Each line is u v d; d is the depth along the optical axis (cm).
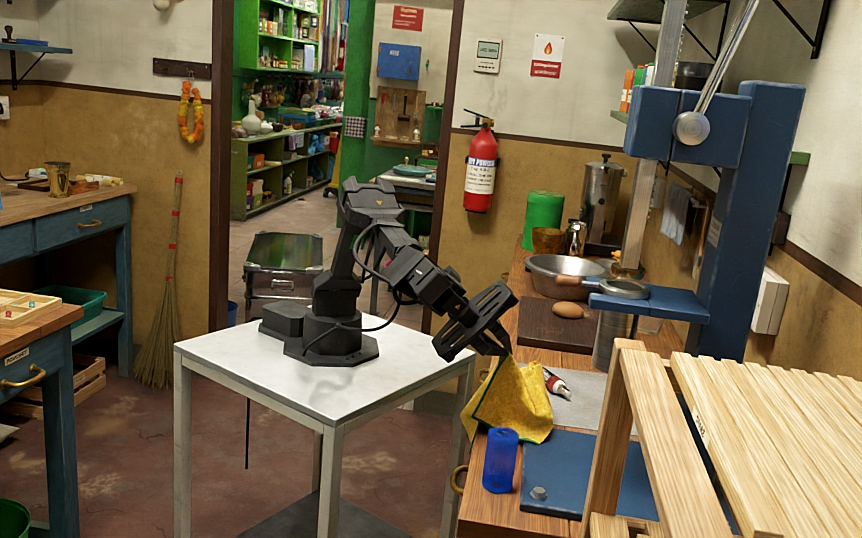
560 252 252.4
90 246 309.2
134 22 281.0
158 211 300.5
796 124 88.1
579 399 134.2
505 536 94.5
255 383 135.6
